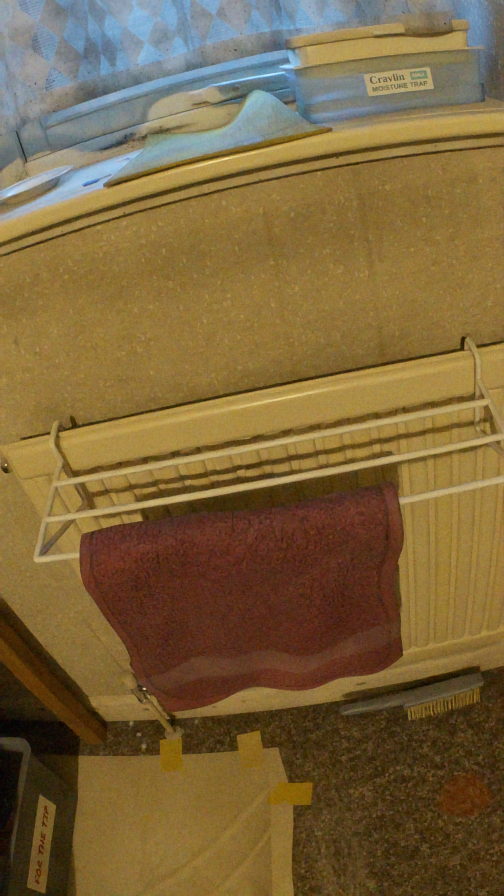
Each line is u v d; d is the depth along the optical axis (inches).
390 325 24.56
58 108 18.84
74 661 40.73
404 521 28.38
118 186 19.68
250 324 24.57
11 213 21.28
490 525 28.66
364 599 22.34
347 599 21.96
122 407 27.05
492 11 17.26
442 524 28.49
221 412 24.30
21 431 27.85
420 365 23.22
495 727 37.31
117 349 25.22
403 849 31.69
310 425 25.01
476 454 25.90
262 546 19.57
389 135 18.48
